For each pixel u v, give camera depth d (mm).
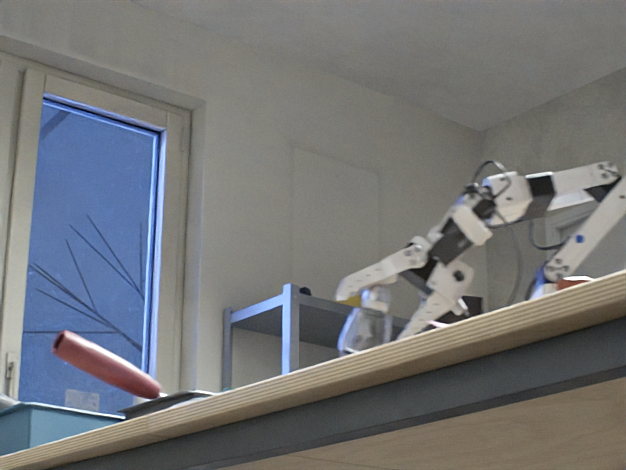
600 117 4138
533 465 1283
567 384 788
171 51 3783
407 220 4241
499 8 3753
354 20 3841
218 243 3711
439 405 867
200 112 3838
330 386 934
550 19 3807
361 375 901
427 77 4202
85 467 1265
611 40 3922
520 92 4296
